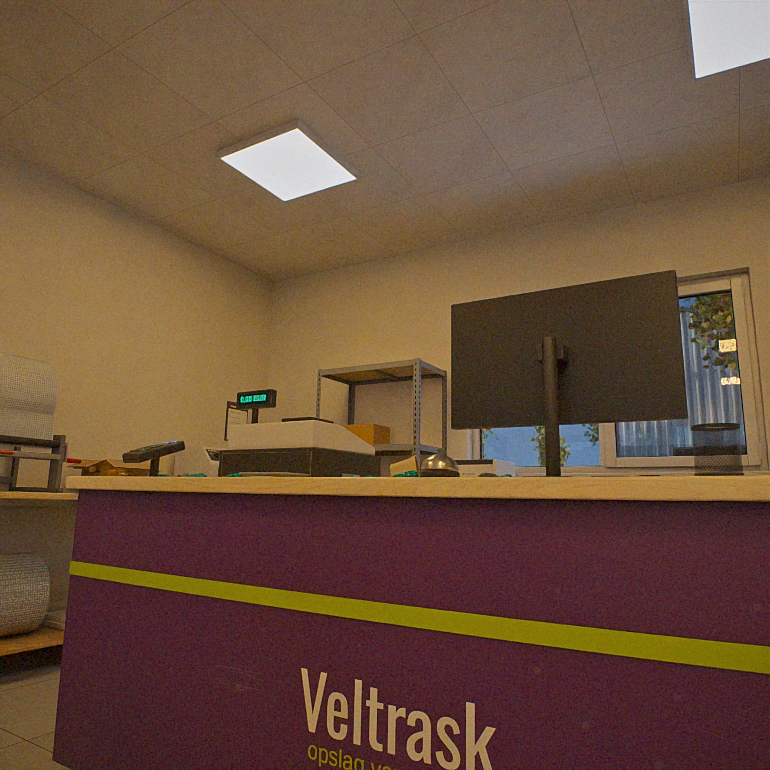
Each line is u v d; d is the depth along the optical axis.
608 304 1.314
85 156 3.343
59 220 3.572
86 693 1.632
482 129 3.045
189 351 4.395
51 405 2.983
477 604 1.107
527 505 1.093
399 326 4.529
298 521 1.357
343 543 1.283
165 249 4.272
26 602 2.699
